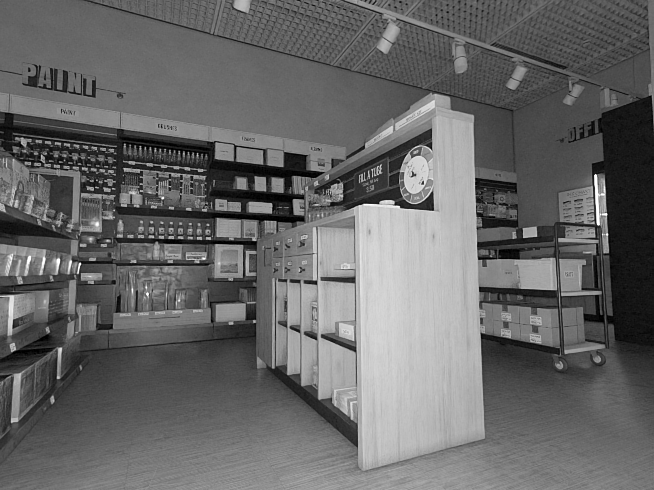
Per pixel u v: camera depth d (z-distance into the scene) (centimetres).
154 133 403.3
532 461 133.6
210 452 141.0
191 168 418.2
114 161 386.2
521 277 278.3
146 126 400.3
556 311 260.4
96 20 394.5
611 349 318.8
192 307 405.5
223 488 117.9
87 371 259.0
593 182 497.6
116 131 388.8
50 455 141.4
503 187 631.9
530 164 628.9
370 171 210.6
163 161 396.5
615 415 175.8
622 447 144.7
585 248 546.6
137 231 390.8
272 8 401.9
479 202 605.1
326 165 472.8
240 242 416.9
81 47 387.0
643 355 297.2
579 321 271.0
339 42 463.1
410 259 141.1
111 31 399.7
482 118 630.9
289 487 117.9
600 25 437.0
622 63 511.2
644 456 138.1
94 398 203.4
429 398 140.5
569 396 201.3
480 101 625.7
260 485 119.2
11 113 352.9
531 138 628.6
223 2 390.6
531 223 624.5
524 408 183.7
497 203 622.7
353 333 150.0
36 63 370.0
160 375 246.0
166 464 132.9
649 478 123.9
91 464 134.1
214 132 430.4
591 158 542.4
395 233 138.9
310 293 190.5
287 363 205.8
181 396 204.2
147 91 410.5
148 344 345.8
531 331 269.8
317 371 167.9
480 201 606.2
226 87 447.9
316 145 485.4
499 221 622.6
